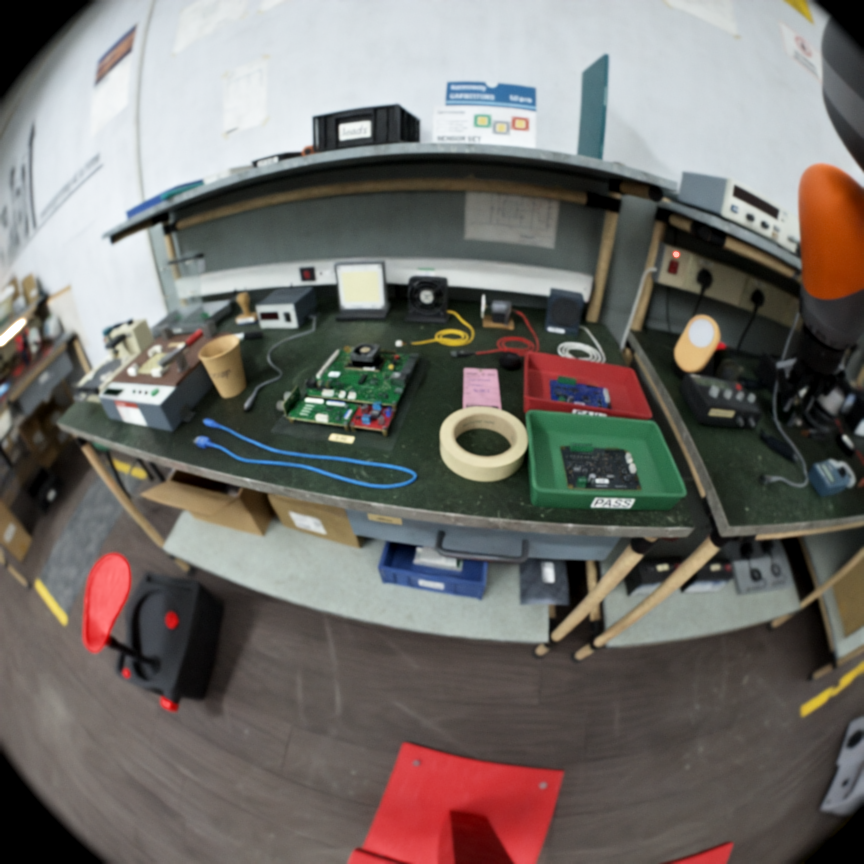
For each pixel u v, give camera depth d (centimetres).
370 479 40.0
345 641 87.5
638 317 74.2
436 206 69.1
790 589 70.2
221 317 77.8
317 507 82.3
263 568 82.4
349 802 49.1
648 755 56.0
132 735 41.6
